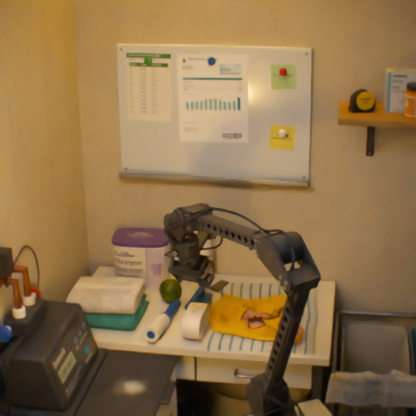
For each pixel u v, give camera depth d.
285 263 1.799
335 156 2.568
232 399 2.658
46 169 2.388
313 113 2.530
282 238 1.794
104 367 2.252
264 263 1.813
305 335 2.390
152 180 2.700
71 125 2.586
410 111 2.309
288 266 2.731
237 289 2.665
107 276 2.766
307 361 2.286
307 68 2.470
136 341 2.375
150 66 2.549
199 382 2.956
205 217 2.069
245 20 2.460
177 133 2.615
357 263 2.685
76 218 2.688
